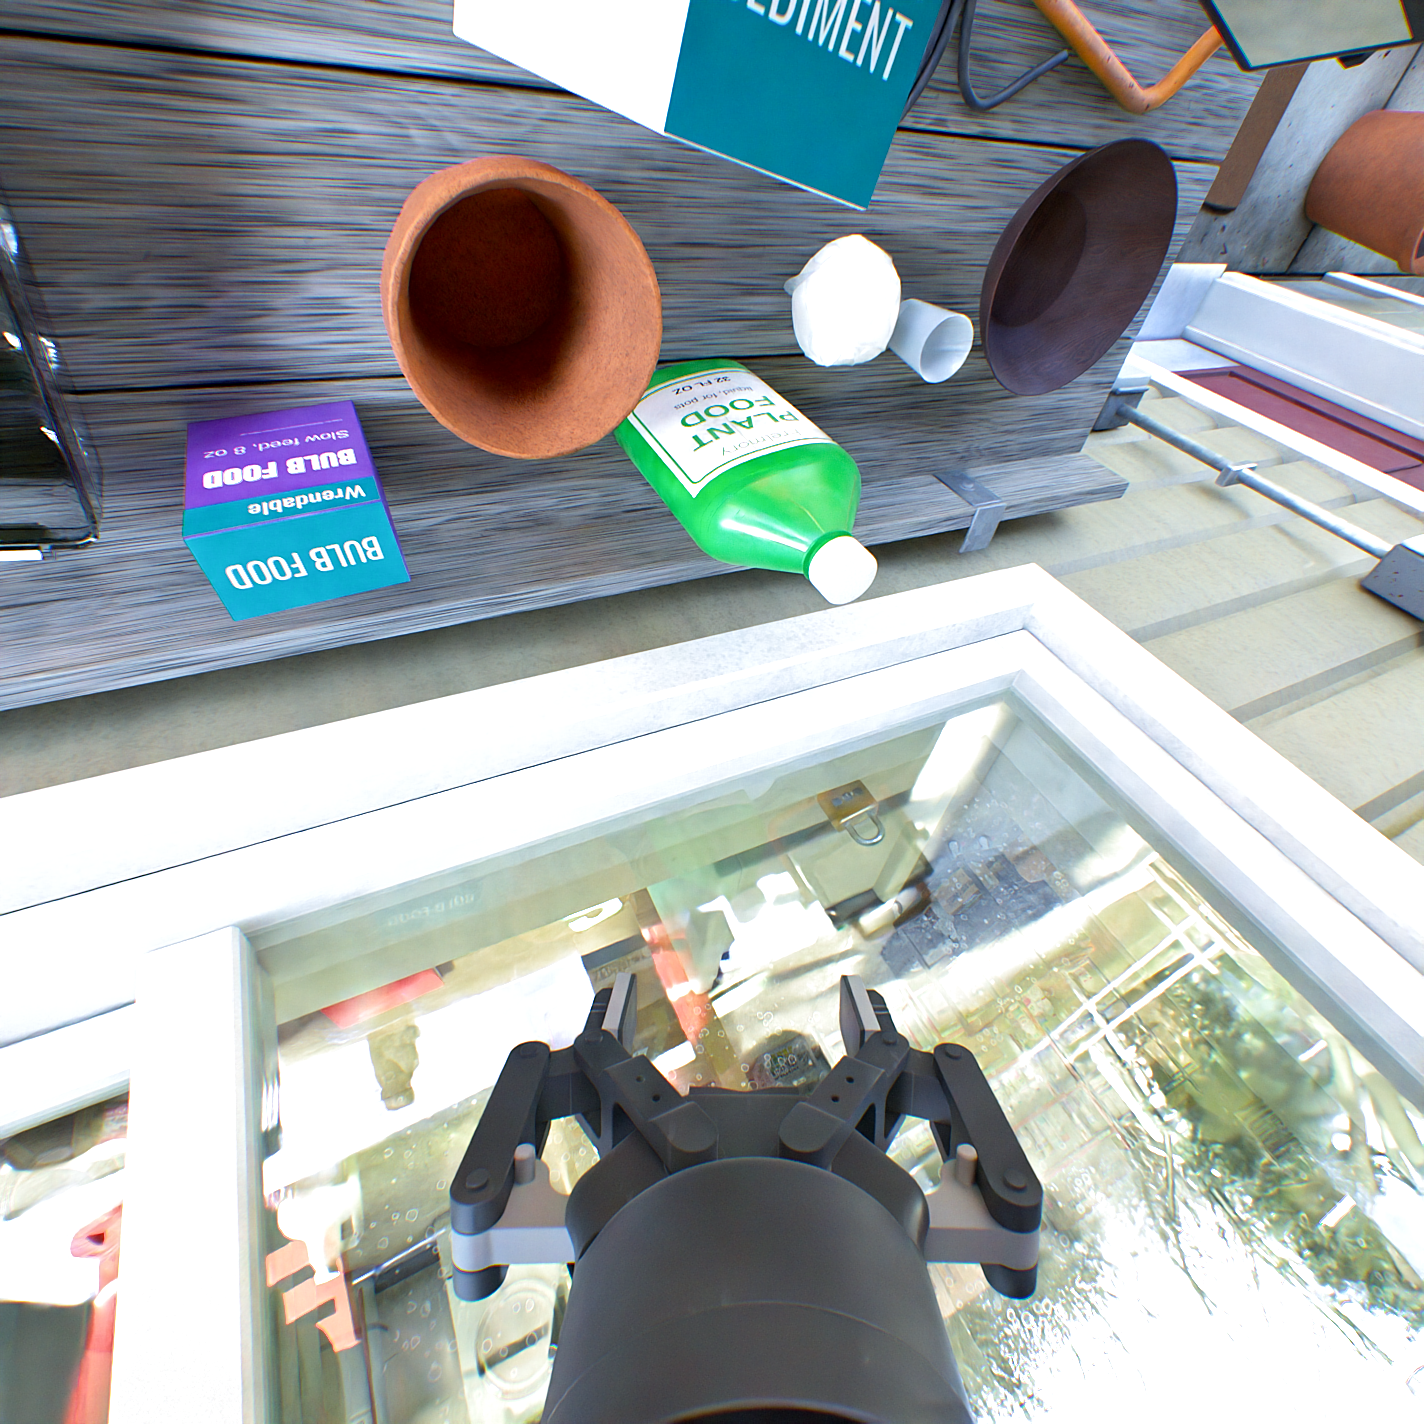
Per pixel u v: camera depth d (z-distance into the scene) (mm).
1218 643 651
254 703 462
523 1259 159
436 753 423
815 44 183
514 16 262
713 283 468
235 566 334
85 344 347
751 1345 103
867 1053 211
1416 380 1628
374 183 356
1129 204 550
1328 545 830
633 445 466
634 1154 172
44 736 423
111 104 300
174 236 336
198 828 378
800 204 459
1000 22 440
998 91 468
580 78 218
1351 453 1529
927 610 590
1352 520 886
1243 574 754
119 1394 253
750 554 402
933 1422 101
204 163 324
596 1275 128
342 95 330
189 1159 304
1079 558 748
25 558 341
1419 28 382
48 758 414
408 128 348
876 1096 193
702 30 170
